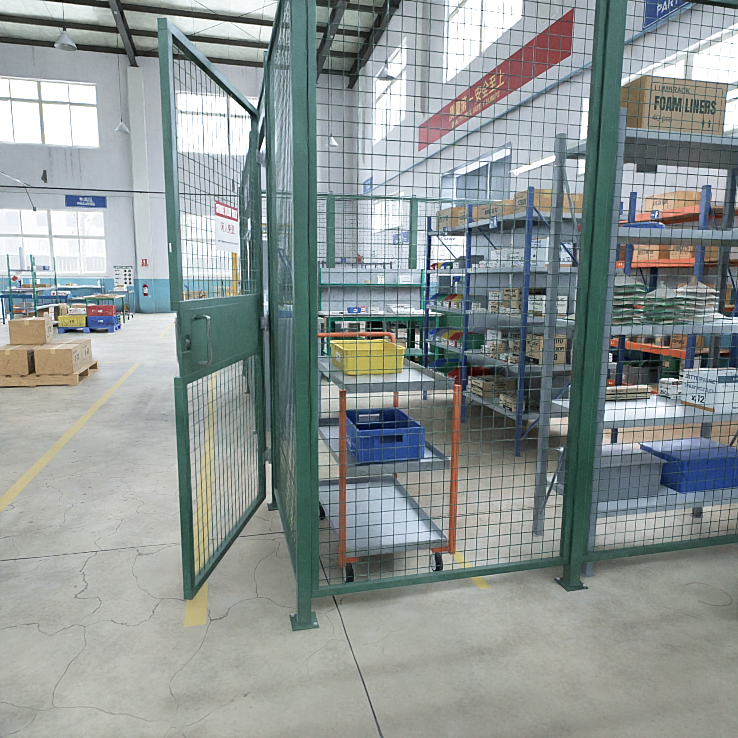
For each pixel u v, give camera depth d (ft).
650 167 9.017
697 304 8.625
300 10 5.869
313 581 6.925
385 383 7.377
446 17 40.698
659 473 8.015
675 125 7.571
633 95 7.593
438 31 41.708
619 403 8.969
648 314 8.260
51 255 63.257
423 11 43.779
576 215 13.184
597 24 6.747
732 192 9.327
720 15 18.466
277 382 10.007
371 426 9.155
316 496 6.766
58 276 63.412
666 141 7.482
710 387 8.429
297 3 5.851
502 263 14.314
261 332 9.911
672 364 18.699
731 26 18.112
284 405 8.500
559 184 8.550
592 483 7.934
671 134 7.397
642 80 7.419
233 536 8.669
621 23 6.792
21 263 41.566
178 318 6.578
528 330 15.590
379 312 24.126
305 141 6.080
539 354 13.648
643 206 22.081
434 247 25.628
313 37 5.970
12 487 11.393
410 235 25.320
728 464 8.864
